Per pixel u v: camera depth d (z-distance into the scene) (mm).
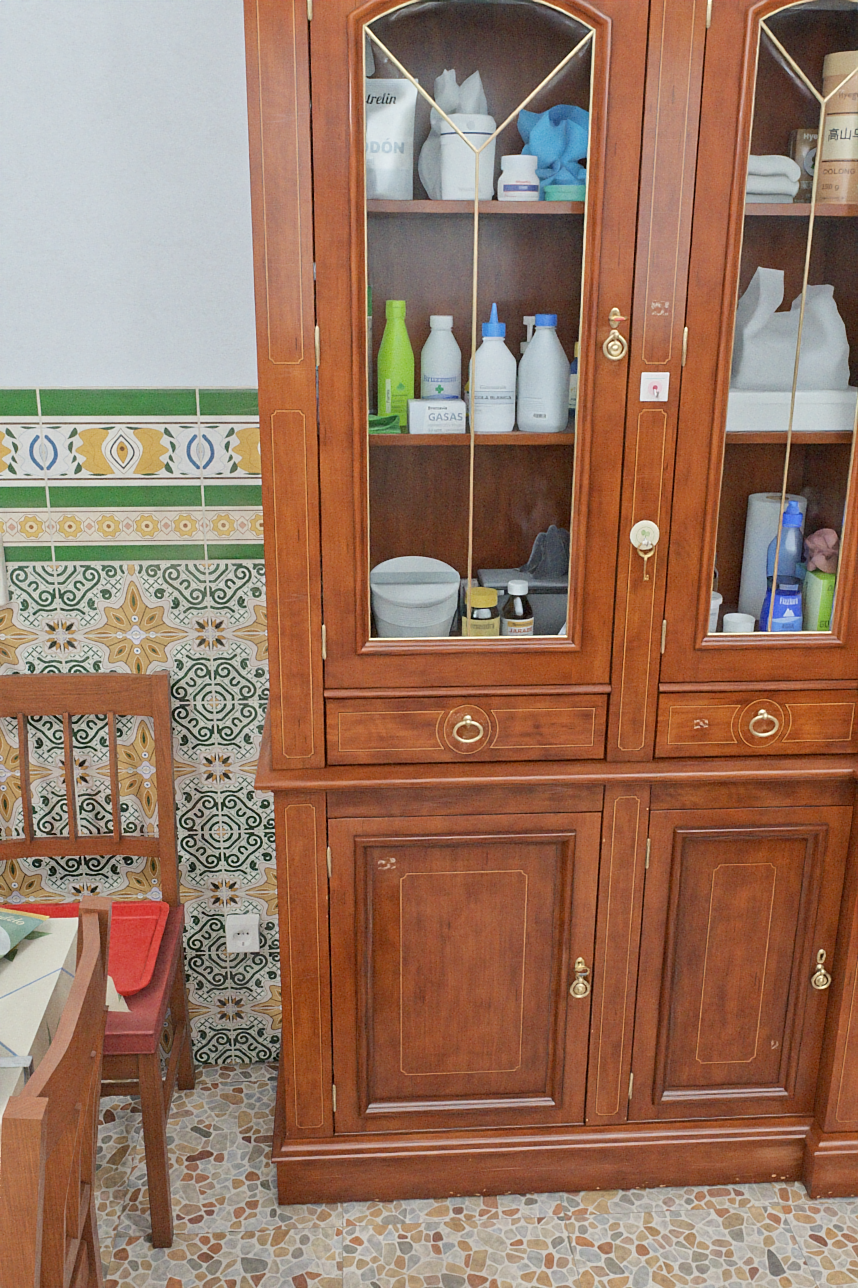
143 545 2220
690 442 1827
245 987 2537
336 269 1712
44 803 2372
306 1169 2184
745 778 1981
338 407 1774
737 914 2107
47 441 2148
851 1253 2115
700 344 1781
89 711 2277
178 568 2239
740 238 1737
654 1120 2231
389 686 1920
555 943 2096
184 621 2272
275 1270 2072
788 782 2024
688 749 1992
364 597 1869
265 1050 2591
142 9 1948
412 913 2062
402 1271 2072
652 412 1804
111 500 2190
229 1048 2583
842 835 2064
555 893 2064
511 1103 2187
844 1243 2136
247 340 2125
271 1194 2239
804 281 1765
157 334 2111
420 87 1647
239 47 1975
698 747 1992
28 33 1948
